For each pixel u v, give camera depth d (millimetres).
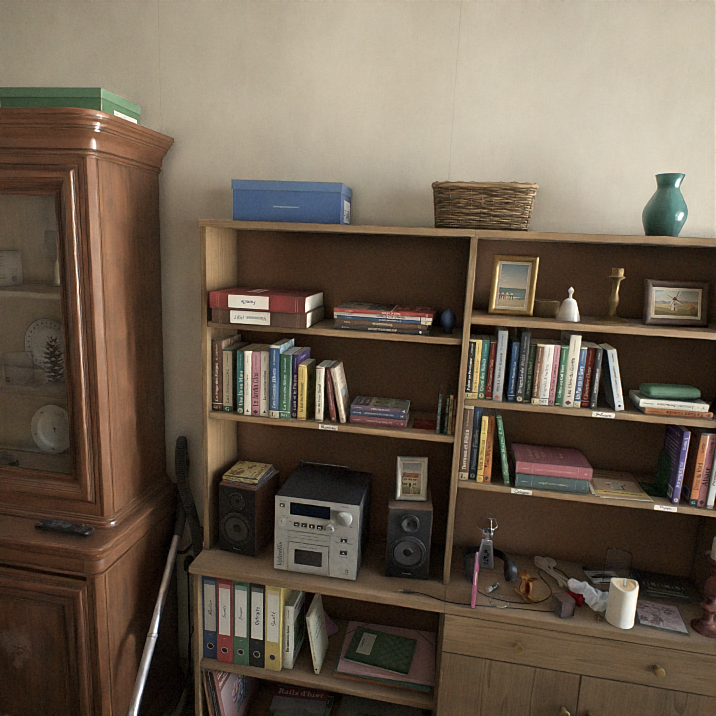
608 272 1711
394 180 1798
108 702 1809
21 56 1955
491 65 1684
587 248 1709
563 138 1684
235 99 1845
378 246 1826
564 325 1535
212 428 1827
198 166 1910
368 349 1897
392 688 1792
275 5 1767
